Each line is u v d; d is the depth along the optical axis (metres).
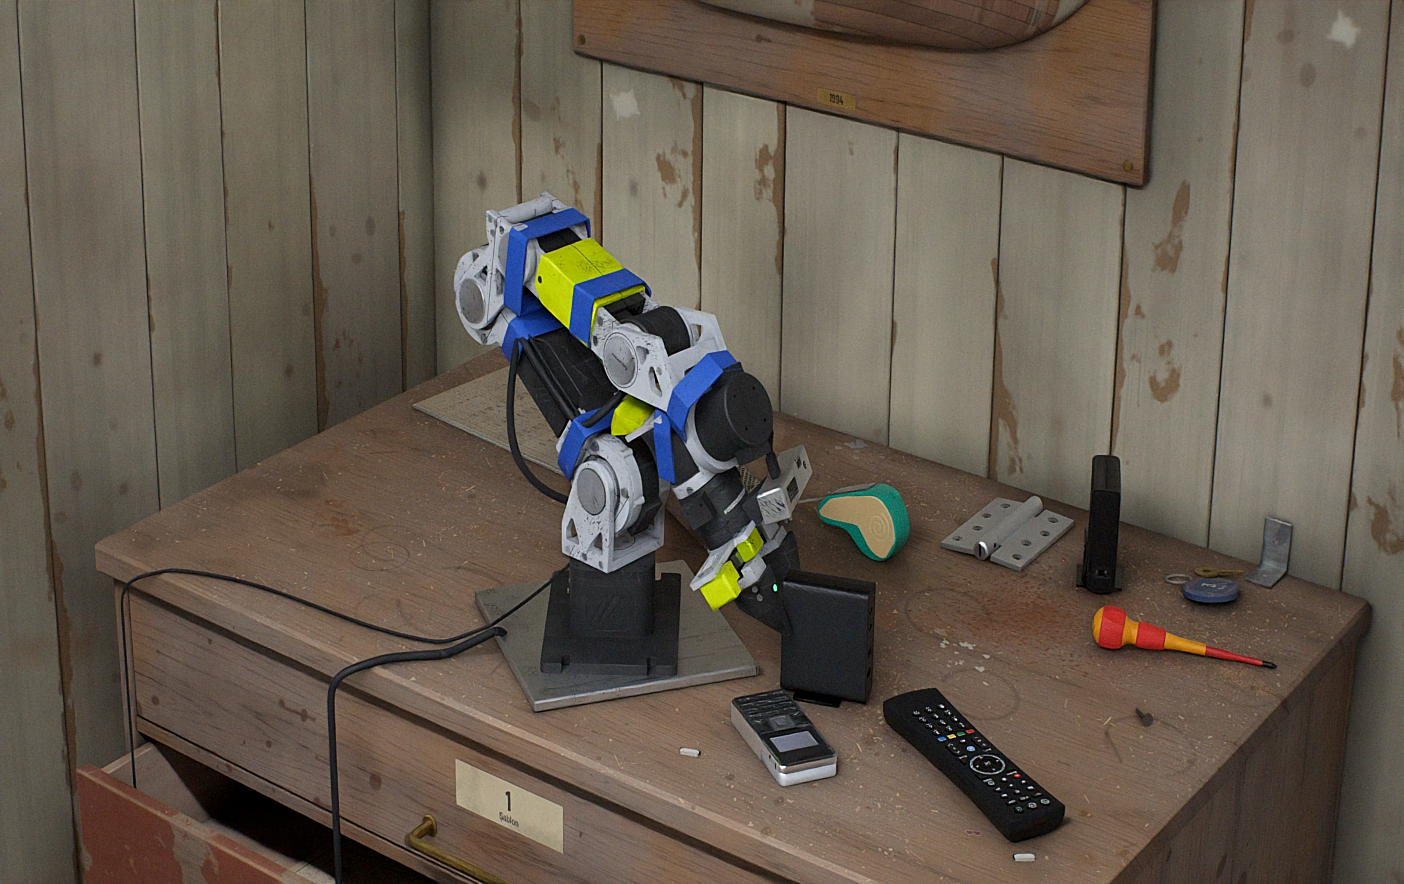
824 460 2.764
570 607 2.354
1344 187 2.391
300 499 2.660
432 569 2.518
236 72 2.824
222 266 2.865
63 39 2.603
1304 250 2.434
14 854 2.762
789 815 2.117
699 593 2.454
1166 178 2.511
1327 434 2.467
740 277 2.876
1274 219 2.446
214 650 2.502
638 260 2.964
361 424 2.838
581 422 2.297
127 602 2.575
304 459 2.751
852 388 2.818
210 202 2.830
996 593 2.484
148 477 2.831
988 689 2.312
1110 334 2.595
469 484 2.698
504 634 2.370
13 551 2.681
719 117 2.839
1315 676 2.369
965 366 2.716
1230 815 2.279
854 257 2.772
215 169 2.826
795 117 2.775
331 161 2.982
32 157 2.599
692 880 2.170
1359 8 2.335
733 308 2.894
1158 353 2.566
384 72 3.029
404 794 2.376
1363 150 2.369
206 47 2.777
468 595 2.469
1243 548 2.558
